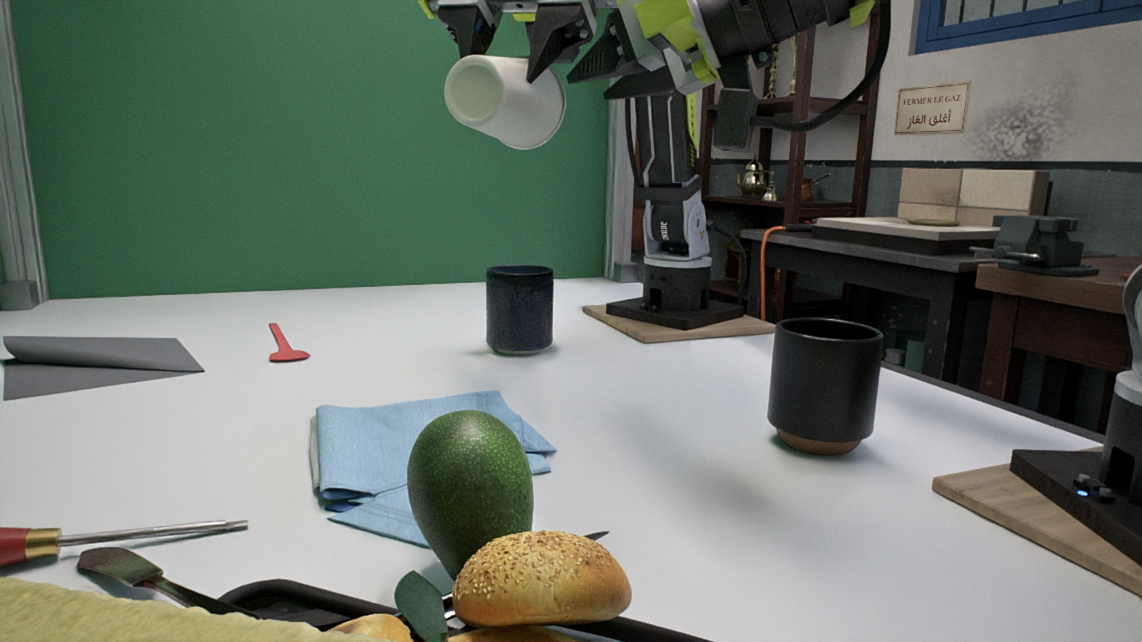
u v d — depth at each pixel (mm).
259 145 1153
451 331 944
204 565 392
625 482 506
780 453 563
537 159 1328
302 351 820
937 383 769
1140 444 426
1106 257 2052
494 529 347
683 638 316
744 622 353
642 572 395
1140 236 2013
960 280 1870
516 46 1272
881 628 351
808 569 401
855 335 587
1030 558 418
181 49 1088
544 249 1369
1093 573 403
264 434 579
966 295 1891
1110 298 1496
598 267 1418
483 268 1332
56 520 437
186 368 740
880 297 2868
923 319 2689
